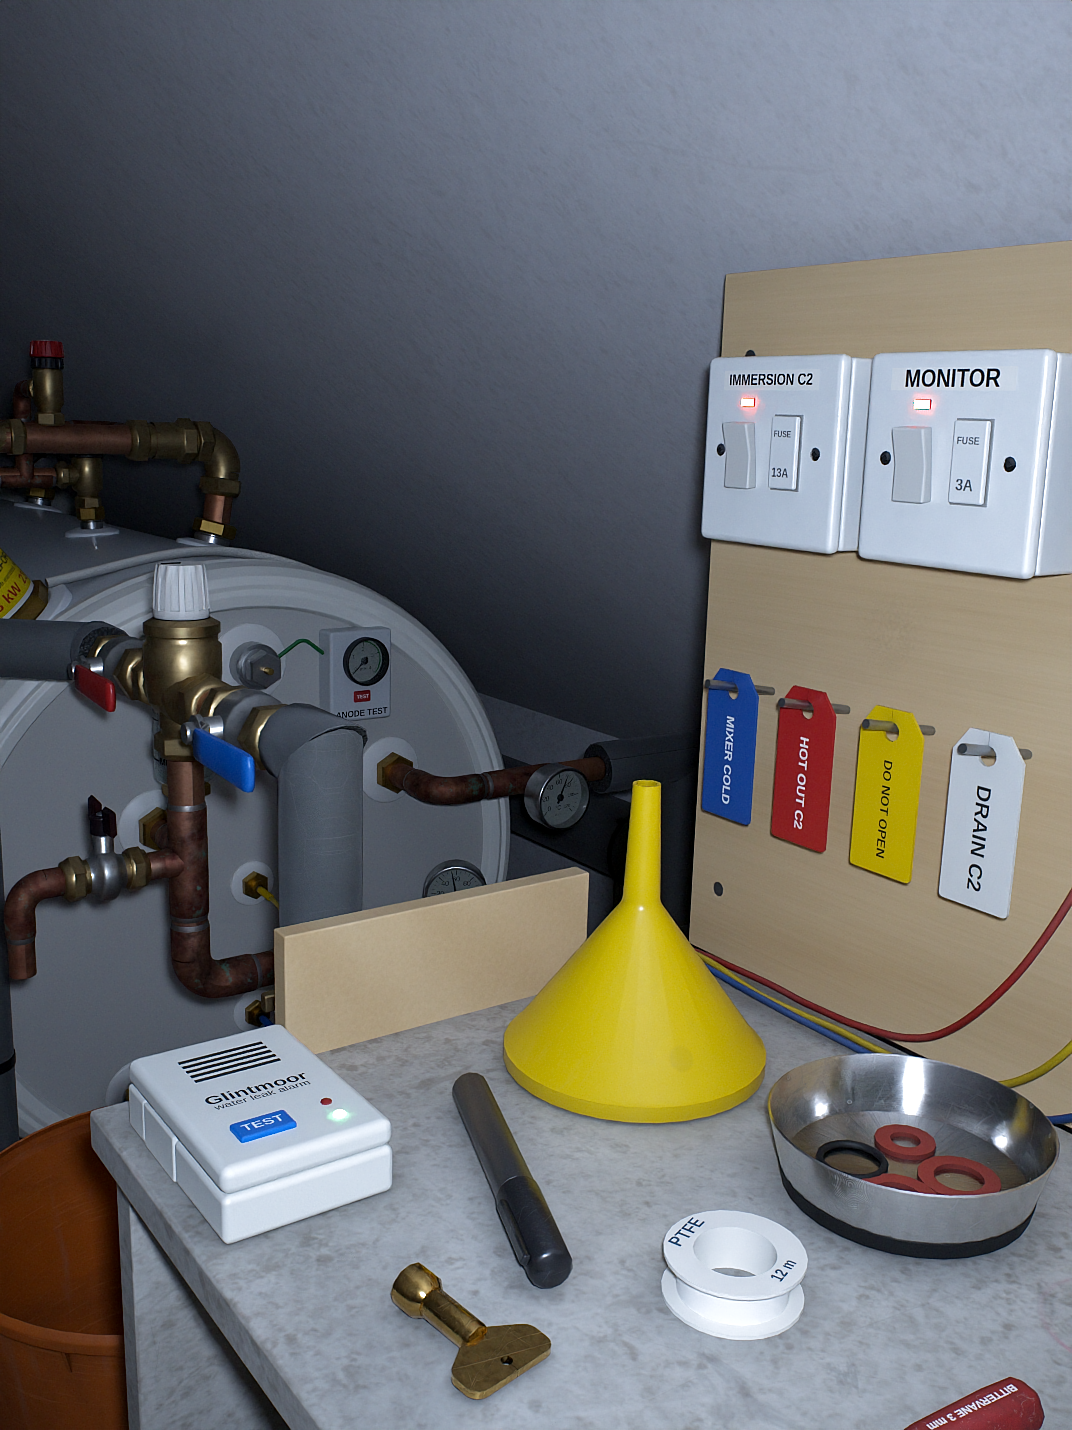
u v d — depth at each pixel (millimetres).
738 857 711
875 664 622
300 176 894
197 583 780
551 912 676
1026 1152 514
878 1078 558
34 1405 779
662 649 1339
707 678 717
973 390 517
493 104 696
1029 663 554
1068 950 552
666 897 1327
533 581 1391
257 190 952
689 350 801
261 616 1124
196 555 1183
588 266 783
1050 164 518
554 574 1330
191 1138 482
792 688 628
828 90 551
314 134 833
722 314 746
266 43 772
